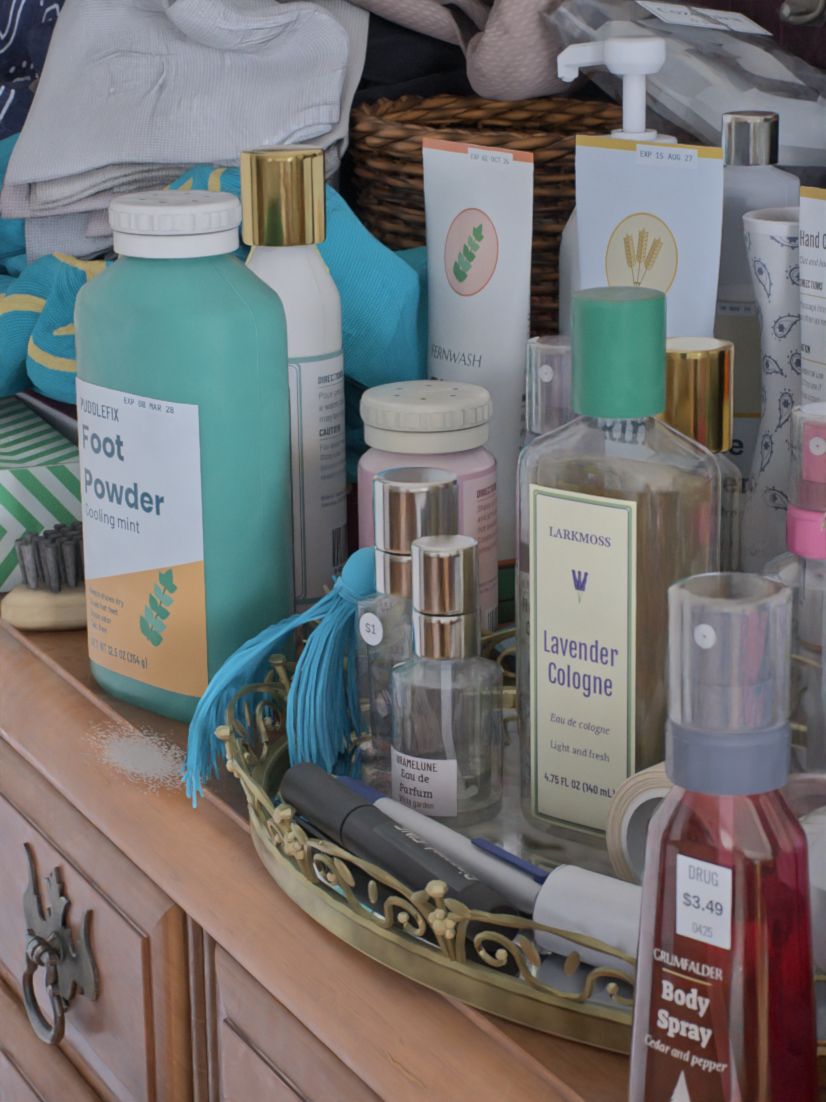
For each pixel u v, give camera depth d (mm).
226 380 914
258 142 1177
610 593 785
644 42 1037
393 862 776
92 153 1194
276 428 931
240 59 1221
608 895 721
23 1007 1161
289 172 999
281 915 807
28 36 1335
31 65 1362
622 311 772
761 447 977
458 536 825
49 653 1032
